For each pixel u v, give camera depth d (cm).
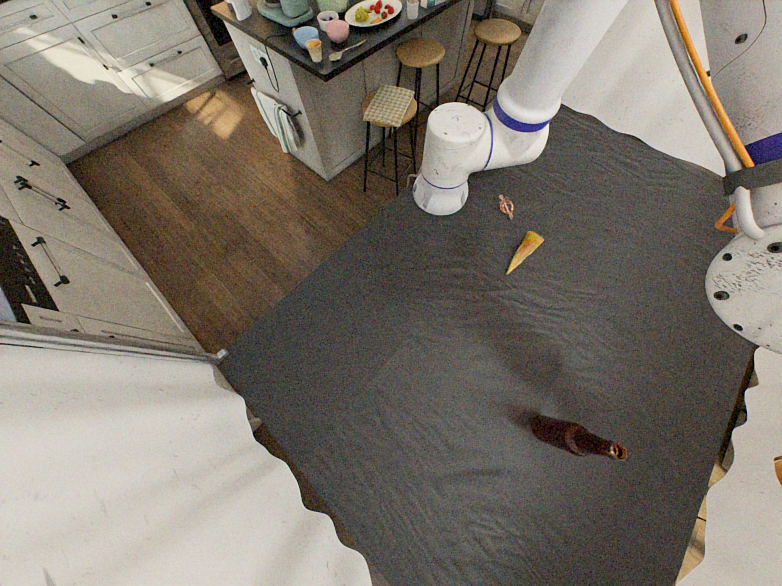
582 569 52.1
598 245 82.7
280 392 66.1
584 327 72.0
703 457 59.5
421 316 73.8
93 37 186.4
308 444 61.4
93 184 211.4
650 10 79.1
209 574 30.5
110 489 30.7
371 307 75.1
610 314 73.4
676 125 91.9
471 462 59.6
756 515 48.8
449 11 192.7
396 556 53.2
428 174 77.2
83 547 24.8
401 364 68.6
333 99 165.9
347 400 65.2
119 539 27.3
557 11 43.9
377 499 57.0
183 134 234.8
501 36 175.6
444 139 64.1
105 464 31.8
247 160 220.5
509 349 69.8
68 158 219.6
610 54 91.4
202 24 221.4
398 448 60.9
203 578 29.7
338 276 79.3
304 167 216.4
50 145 203.0
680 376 66.6
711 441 60.7
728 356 68.4
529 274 78.8
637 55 88.0
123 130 234.0
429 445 61.0
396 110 143.9
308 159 205.4
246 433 60.3
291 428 62.8
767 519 47.3
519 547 53.5
